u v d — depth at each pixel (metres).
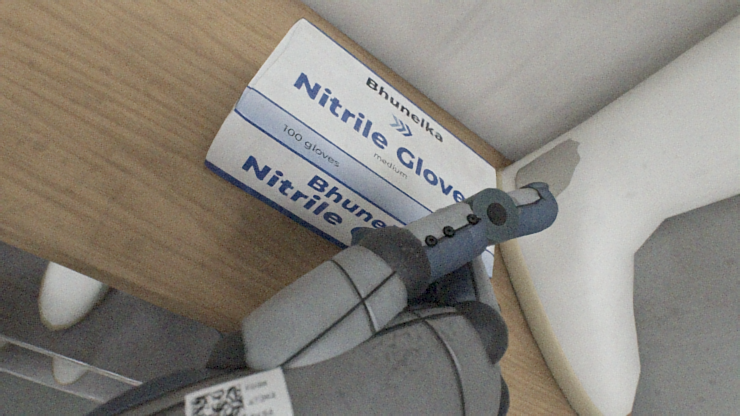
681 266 0.518
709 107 0.286
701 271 0.495
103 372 0.517
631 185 0.334
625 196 0.338
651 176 0.322
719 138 0.285
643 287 0.546
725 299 0.460
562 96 0.454
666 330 0.496
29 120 0.223
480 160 0.358
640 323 0.526
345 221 0.280
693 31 0.375
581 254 0.362
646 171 0.323
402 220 0.266
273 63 0.262
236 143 0.247
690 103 0.296
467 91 0.473
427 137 0.325
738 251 0.472
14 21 0.241
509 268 0.415
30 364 0.757
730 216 0.498
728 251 0.481
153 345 0.561
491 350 0.099
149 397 0.077
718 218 0.508
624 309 0.365
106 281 0.226
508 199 0.123
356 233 0.164
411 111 0.329
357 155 0.268
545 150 0.412
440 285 0.125
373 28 0.436
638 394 0.486
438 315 0.098
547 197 0.130
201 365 0.585
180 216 0.249
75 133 0.234
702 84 0.290
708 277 0.486
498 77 0.452
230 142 0.248
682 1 0.358
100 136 0.242
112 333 0.540
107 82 0.259
